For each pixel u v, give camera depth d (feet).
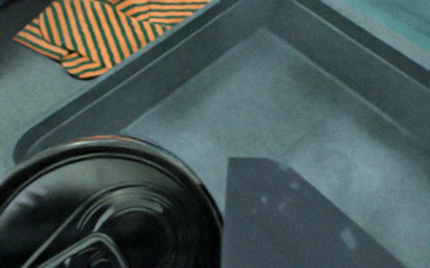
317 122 1.348
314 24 1.385
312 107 1.379
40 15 1.602
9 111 1.377
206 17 1.321
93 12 1.568
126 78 1.224
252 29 1.537
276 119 1.354
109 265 0.276
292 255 0.183
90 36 1.523
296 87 1.424
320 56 1.433
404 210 1.191
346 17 1.272
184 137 1.318
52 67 1.476
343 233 0.200
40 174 0.278
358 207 1.196
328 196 1.213
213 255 0.303
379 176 1.247
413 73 1.212
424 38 5.194
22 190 0.270
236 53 1.506
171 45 1.280
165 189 0.290
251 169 0.275
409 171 1.256
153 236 0.289
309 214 0.217
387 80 1.285
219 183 1.234
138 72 1.244
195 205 0.296
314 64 1.465
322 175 1.248
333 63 1.406
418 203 1.203
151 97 1.338
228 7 1.381
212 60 1.464
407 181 1.234
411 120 1.293
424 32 5.247
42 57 1.500
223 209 1.187
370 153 1.288
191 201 0.294
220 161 1.273
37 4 1.643
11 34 1.559
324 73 1.448
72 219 0.277
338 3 1.647
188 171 0.277
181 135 1.322
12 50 1.517
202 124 1.344
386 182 1.237
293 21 1.446
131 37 1.534
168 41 1.253
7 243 0.267
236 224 0.208
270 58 1.493
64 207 0.275
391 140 1.312
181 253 0.293
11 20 1.597
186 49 1.334
